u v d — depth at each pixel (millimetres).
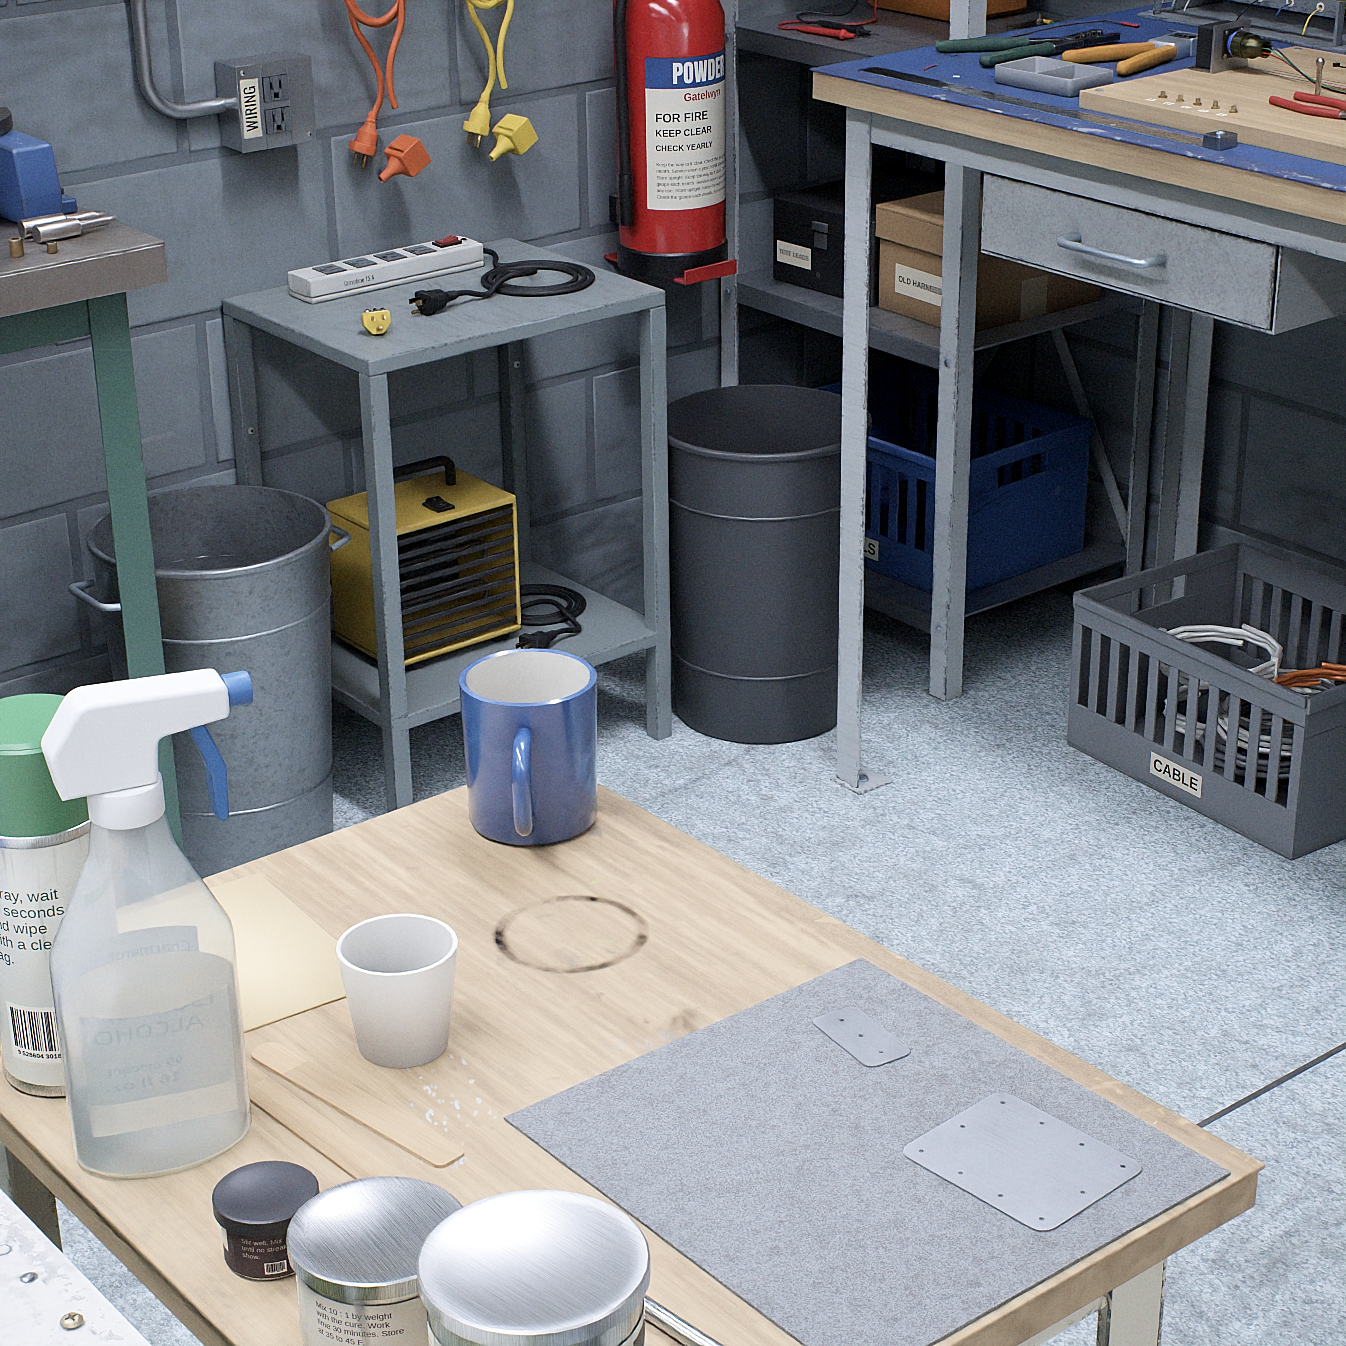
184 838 3137
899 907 3089
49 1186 1286
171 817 2688
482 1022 1377
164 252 2440
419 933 1362
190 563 3241
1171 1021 2853
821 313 3591
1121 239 2764
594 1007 1389
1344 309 2703
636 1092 1312
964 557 3533
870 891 3125
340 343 3076
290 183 3268
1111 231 2772
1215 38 2853
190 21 3111
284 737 3100
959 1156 1256
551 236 3553
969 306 3382
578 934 1460
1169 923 3046
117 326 2468
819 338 3929
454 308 3200
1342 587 3399
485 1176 1252
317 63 3237
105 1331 1089
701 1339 1127
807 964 1427
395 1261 1105
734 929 1462
